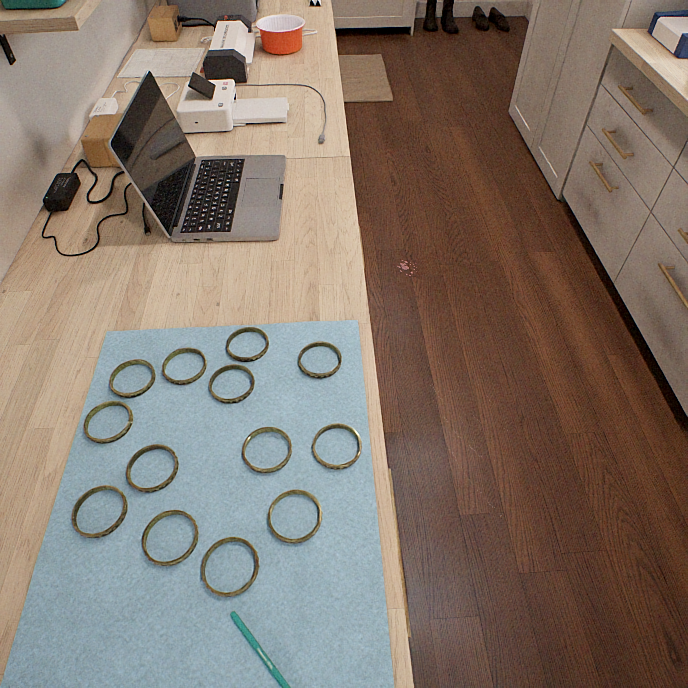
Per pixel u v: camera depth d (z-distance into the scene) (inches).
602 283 81.73
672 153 62.75
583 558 54.60
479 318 76.99
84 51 54.84
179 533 26.51
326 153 50.38
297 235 42.24
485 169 102.96
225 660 22.83
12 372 33.39
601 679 47.45
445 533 56.49
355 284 38.50
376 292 80.63
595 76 79.85
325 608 24.18
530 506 58.37
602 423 65.27
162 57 65.53
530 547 55.42
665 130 63.78
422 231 90.30
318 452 29.48
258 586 24.85
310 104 57.06
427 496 59.24
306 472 28.65
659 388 68.66
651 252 68.01
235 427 30.55
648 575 53.38
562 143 92.87
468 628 50.41
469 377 70.04
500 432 64.56
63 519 26.98
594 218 82.08
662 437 63.89
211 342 34.79
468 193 97.64
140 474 28.63
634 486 59.77
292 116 55.30
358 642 23.29
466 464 61.79
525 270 83.74
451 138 110.83
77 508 27.19
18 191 41.81
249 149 50.97
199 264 40.04
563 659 48.57
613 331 75.22
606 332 75.10
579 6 83.73
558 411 66.47
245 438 30.08
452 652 49.08
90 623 23.74
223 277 39.07
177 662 22.77
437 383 69.44
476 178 100.90
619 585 52.80
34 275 39.38
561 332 75.14
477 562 54.47
